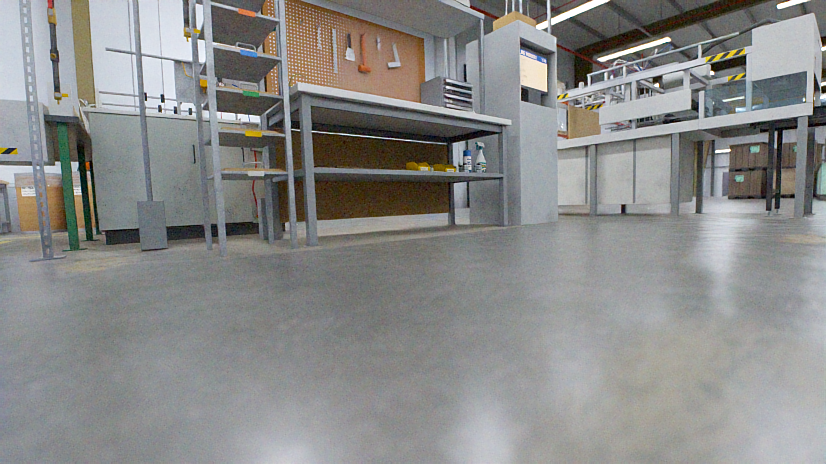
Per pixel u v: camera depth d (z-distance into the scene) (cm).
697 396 40.3
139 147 272.1
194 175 296.1
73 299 97.2
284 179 236.4
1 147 208.3
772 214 359.9
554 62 345.8
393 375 48.9
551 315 71.6
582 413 38.4
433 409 40.4
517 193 323.8
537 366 49.9
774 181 1229.3
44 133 220.2
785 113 294.1
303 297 92.8
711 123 335.5
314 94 204.3
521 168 319.5
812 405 36.9
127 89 693.7
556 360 51.5
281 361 54.4
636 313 70.6
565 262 130.1
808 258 118.9
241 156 317.6
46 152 221.4
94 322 75.9
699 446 32.1
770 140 316.1
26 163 224.6
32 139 184.3
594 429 35.6
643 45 1254.2
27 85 181.7
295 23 261.9
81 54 602.5
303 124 201.5
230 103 196.9
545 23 1085.2
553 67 347.1
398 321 71.5
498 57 326.6
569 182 461.9
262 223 258.0
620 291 87.5
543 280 102.7
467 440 34.9
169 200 286.2
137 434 36.8
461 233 262.9
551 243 186.5
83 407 42.0
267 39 250.7
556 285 96.2
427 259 148.3
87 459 32.9
